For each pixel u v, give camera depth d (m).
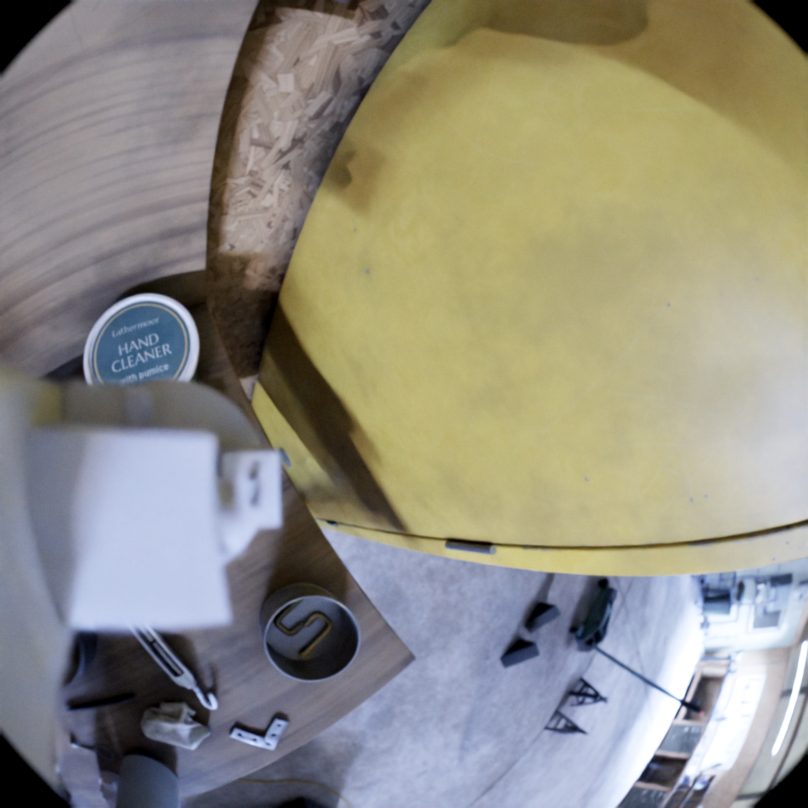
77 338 0.230
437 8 0.113
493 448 0.287
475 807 0.914
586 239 0.156
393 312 0.309
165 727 0.160
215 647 0.256
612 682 1.842
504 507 0.308
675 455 0.163
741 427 0.122
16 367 0.167
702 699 2.721
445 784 0.943
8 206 0.058
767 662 2.079
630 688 1.984
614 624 2.001
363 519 0.648
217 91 0.121
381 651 0.354
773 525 0.110
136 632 0.204
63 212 0.110
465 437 0.309
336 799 0.689
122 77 0.060
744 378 0.114
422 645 1.215
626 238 0.138
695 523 0.161
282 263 0.444
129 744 0.121
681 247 0.117
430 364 0.302
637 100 0.089
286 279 0.453
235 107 0.162
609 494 0.212
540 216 0.169
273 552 0.332
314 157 0.274
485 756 1.117
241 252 0.360
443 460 0.351
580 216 0.151
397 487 0.462
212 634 0.261
